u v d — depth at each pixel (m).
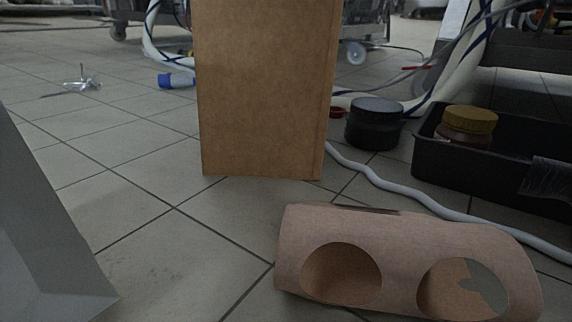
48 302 0.253
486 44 0.647
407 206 0.445
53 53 1.438
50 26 2.534
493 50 0.693
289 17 0.384
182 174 0.502
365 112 0.579
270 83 0.426
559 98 1.033
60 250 0.242
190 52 1.370
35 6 3.137
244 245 0.363
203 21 0.394
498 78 1.296
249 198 0.448
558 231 0.407
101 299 0.281
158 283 0.310
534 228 0.411
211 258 0.343
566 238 0.395
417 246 0.251
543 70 0.657
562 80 1.307
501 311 0.296
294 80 0.422
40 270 0.243
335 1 0.369
